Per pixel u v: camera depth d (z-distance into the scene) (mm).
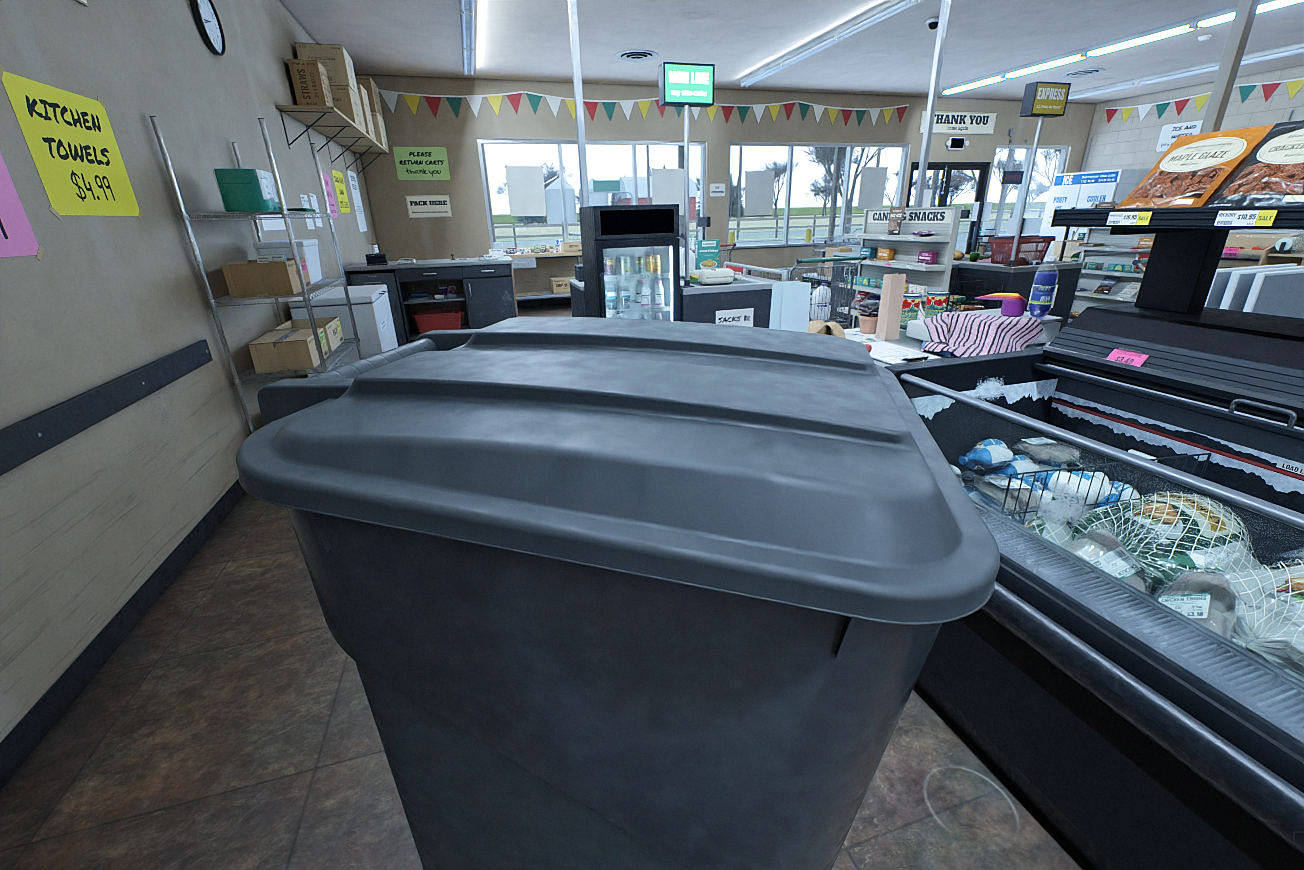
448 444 448
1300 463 1349
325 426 491
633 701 480
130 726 1616
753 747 470
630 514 411
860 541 382
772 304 2090
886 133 9861
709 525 400
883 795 1373
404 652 526
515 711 524
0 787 1440
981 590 372
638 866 611
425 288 6673
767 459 426
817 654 411
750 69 7663
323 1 4935
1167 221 1404
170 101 2784
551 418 493
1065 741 1158
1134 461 1096
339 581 504
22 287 1730
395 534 462
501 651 493
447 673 524
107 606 1901
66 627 1720
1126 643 1011
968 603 369
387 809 1370
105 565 1917
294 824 1341
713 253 4619
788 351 695
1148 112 10136
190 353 2605
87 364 1963
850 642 400
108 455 2005
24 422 1644
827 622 397
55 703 1639
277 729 1595
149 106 2587
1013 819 1312
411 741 611
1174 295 1689
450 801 646
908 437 466
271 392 624
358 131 5614
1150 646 990
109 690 1744
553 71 7502
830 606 366
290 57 4992
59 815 1376
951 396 1512
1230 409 1356
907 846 1262
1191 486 1009
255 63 4074
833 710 432
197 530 2496
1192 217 1353
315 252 3575
